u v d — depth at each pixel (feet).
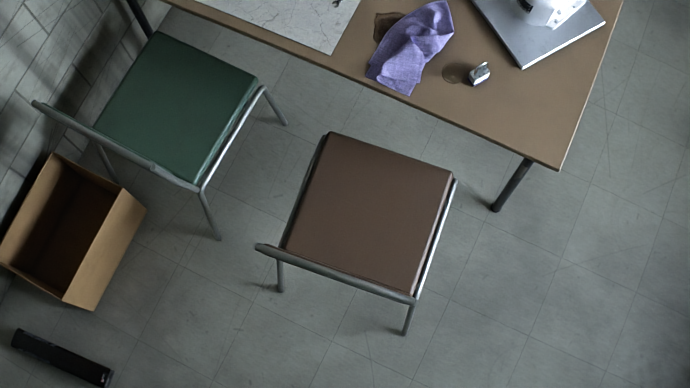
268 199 8.579
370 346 8.066
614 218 8.340
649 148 8.558
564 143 6.081
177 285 8.342
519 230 8.353
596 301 8.085
